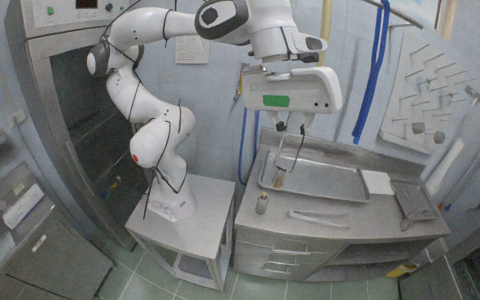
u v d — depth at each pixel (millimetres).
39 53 256
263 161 852
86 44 465
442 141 528
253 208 659
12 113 361
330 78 226
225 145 1117
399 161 843
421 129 558
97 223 952
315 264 759
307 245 650
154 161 413
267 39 240
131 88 427
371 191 737
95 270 665
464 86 423
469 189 669
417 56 500
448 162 612
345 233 553
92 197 693
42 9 188
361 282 963
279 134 972
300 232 571
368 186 763
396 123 741
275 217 628
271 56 263
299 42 241
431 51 443
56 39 304
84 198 673
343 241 548
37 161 591
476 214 520
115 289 772
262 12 221
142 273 981
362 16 526
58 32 298
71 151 501
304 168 869
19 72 296
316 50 251
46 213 390
